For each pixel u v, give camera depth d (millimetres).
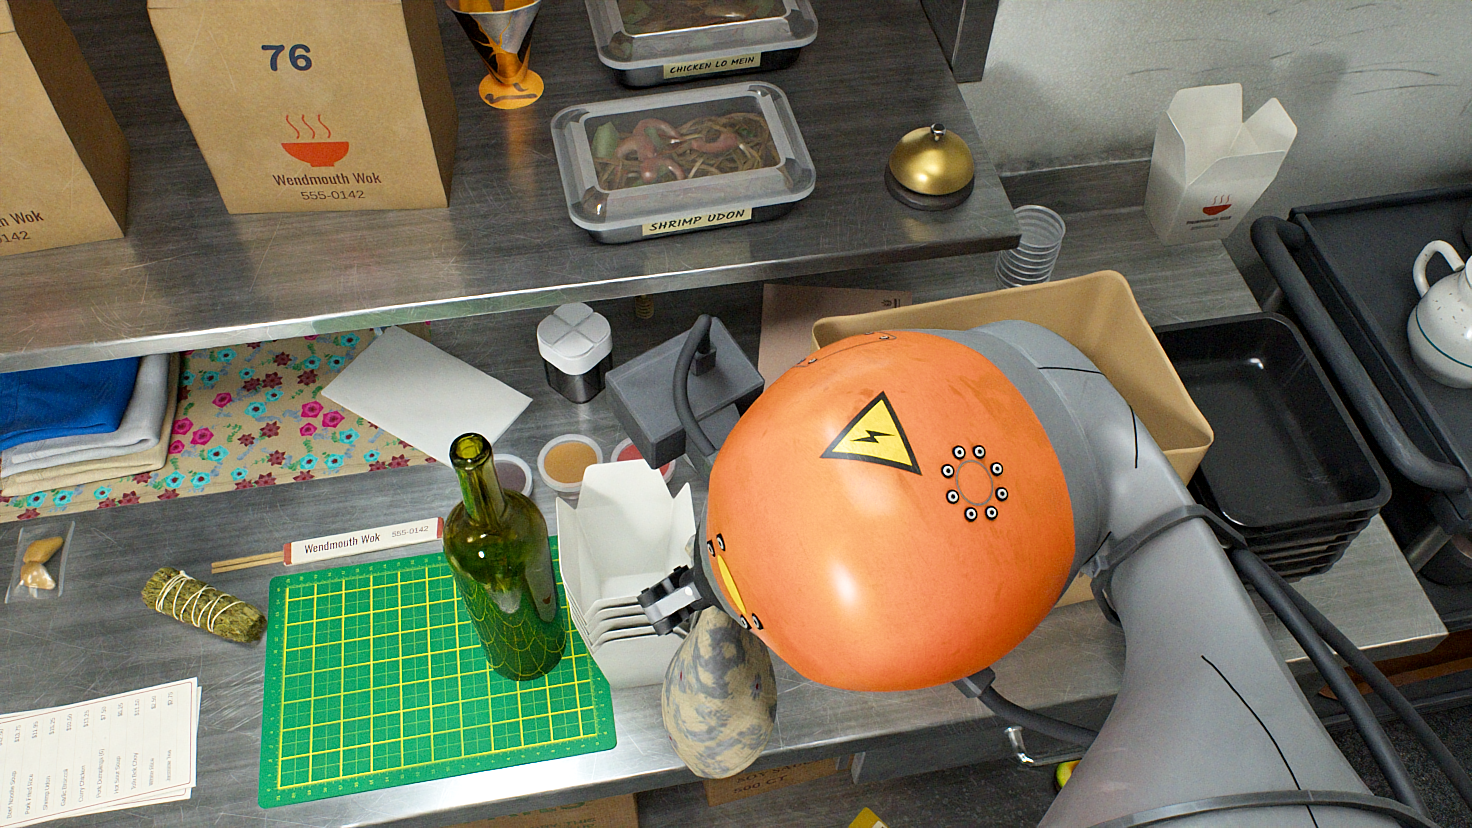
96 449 1176
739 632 774
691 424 561
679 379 558
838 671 387
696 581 608
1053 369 433
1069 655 1095
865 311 1333
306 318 1030
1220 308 1353
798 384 400
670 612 629
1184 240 1279
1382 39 1345
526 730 1037
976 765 1668
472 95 1208
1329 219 1479
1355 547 1171
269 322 1026
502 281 1060
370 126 1028
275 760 1016
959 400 391
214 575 1121
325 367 1270
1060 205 1416
